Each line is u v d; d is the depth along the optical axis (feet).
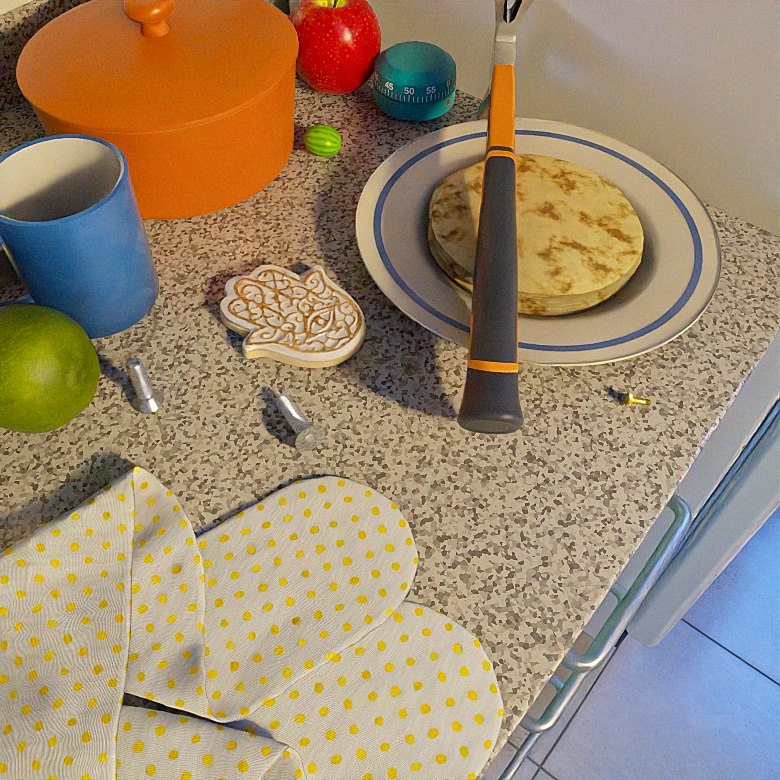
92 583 1.206
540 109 2.180
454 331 1.495
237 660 1.156
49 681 1.108
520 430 1.433
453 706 1.120
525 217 1.669
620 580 3.503
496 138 1.613
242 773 1.019
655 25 1.810
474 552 1.282
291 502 1.320
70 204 1.562
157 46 1.647
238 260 1.696
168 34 1.679
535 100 2.172
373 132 1.996
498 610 1.221
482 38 2.154
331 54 1.927
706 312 1.626
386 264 1.607
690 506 2.851
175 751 1.039
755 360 1.548
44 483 1.346
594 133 1.901
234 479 1.359
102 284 1.439
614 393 1.490
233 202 1.785
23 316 1.279
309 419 1.440
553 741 3.845
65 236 1.323
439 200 1.700
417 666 1.154
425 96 1.943
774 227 1.939
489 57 2.180
